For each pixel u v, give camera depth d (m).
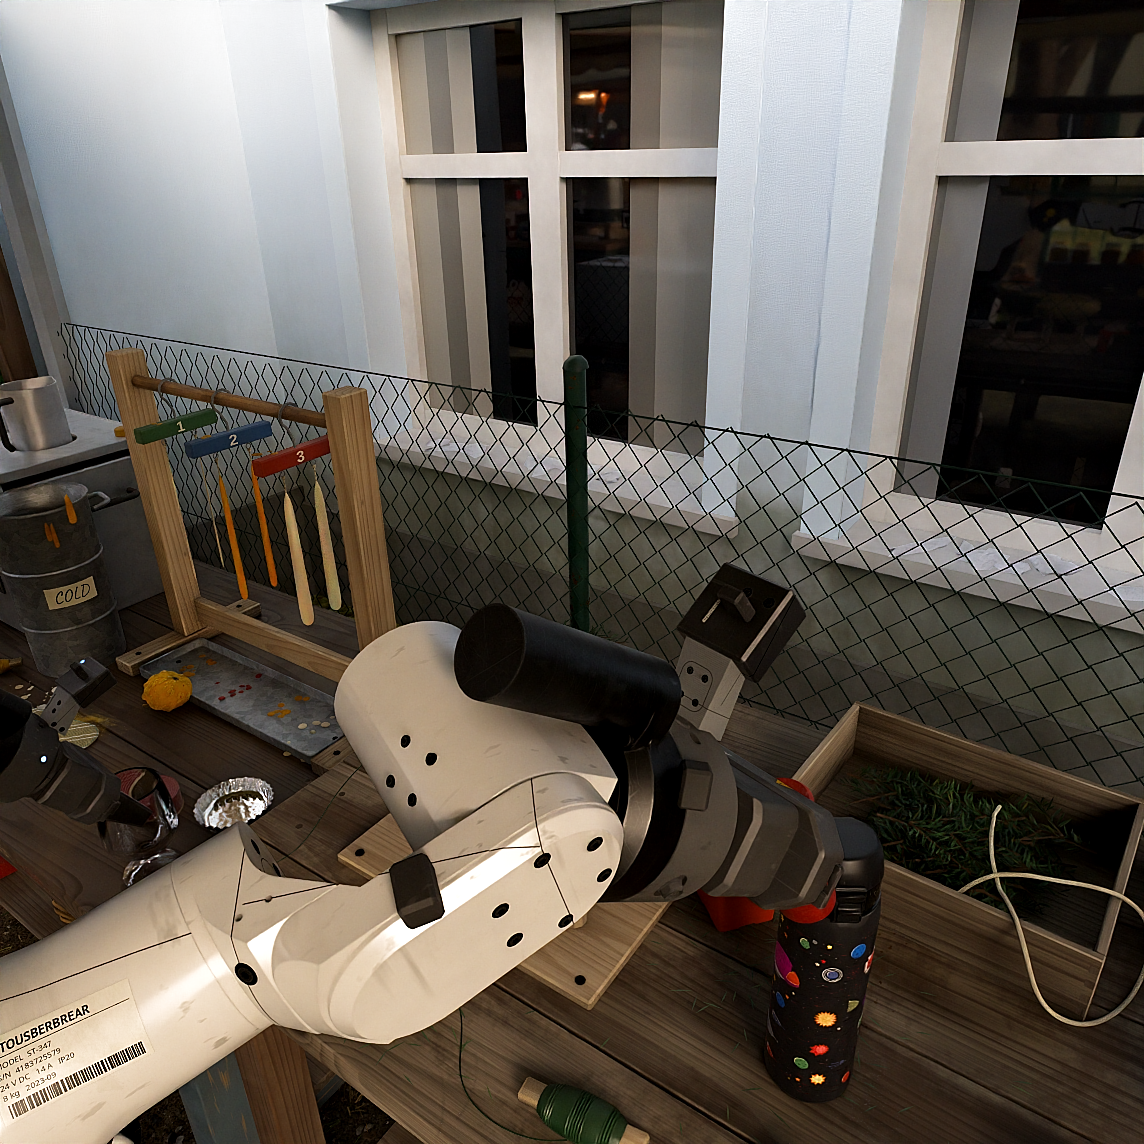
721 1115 0.677
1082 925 0.825
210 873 0.285
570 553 1.577
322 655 1.347
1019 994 0.766
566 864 0.290
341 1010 0.266
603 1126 0.648
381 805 1.008
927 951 0.809
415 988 0.278
